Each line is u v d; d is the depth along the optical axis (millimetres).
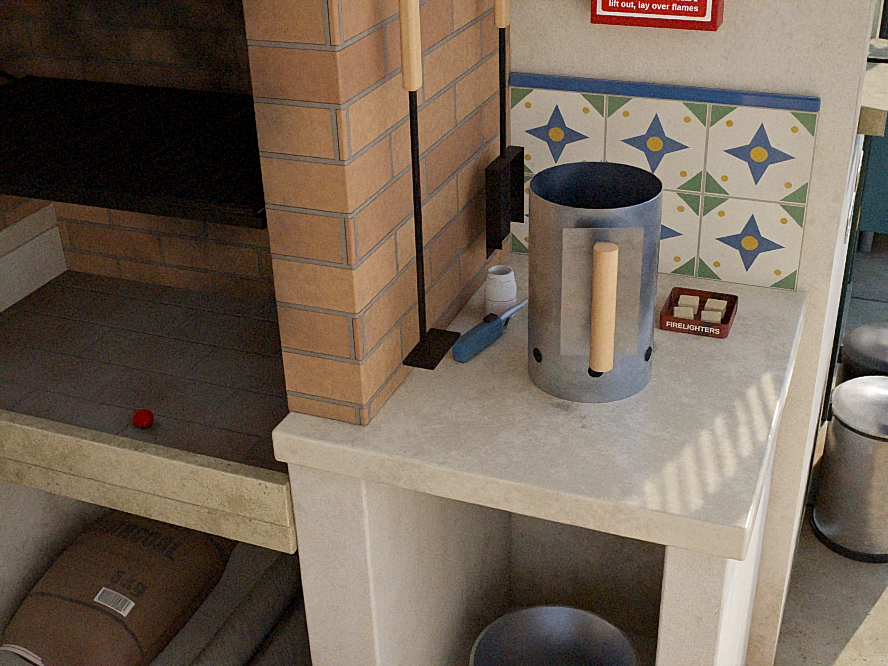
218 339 2044
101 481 1718
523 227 1943
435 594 1882
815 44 1635
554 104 1818
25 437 1735
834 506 2593
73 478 1736
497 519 2168
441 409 1533
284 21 1266
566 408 1525
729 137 1734
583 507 1359
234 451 1725
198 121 1789
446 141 1610
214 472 1608
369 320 1454
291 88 1302
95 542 2330
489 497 1408
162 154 1671
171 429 1785
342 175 1331
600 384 1520
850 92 1647
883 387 2540
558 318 1491
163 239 2198
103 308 2169
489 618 2226
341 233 1370
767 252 1796
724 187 1774
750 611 2048
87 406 1853
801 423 1927
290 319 1463
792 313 1744
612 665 1967
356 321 1424
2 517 2265
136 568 2271
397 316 1540
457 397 1559
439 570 1883
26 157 1673
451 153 1636
